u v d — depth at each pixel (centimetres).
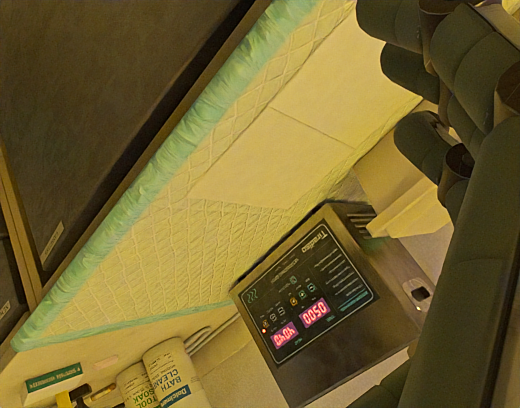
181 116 36.1
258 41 29.5
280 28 29.1
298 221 64.2
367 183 54.7
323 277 60.2
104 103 42.9
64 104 48.4
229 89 31.6
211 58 36.7
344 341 57.9
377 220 51.2
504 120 5.2
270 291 66.6
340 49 34.2
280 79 33.7
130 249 44.4
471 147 8.4
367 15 9.1
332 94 39.0
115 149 41.2
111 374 83.3
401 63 10.5
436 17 7.2
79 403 77.4
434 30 7.5
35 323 48.2
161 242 46.7
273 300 66.2
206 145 36.0
